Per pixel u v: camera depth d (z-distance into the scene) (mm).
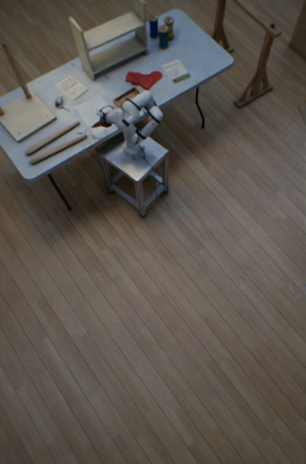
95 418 2556
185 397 2611
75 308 2838
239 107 3558
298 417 2570
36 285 2902
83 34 2367
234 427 2543
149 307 2846
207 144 3412
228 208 3169
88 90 2681
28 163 2422
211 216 3139
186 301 2866
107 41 2512
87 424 2542
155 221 3117
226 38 3682
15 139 2496
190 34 2900
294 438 2521
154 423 2548
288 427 2546
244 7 3031
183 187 3241
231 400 2606
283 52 3850
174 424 2547
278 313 2838
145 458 2469
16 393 2611
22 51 3822
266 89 3618
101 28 2552
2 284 2903
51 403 2589
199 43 2865
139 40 2776
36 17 4008
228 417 2566
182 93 2696
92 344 2740
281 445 2505
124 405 2588
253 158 3360
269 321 2814
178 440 2511
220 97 3620
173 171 3301
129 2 4109
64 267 2959
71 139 2520
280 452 2489
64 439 2507
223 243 3048
